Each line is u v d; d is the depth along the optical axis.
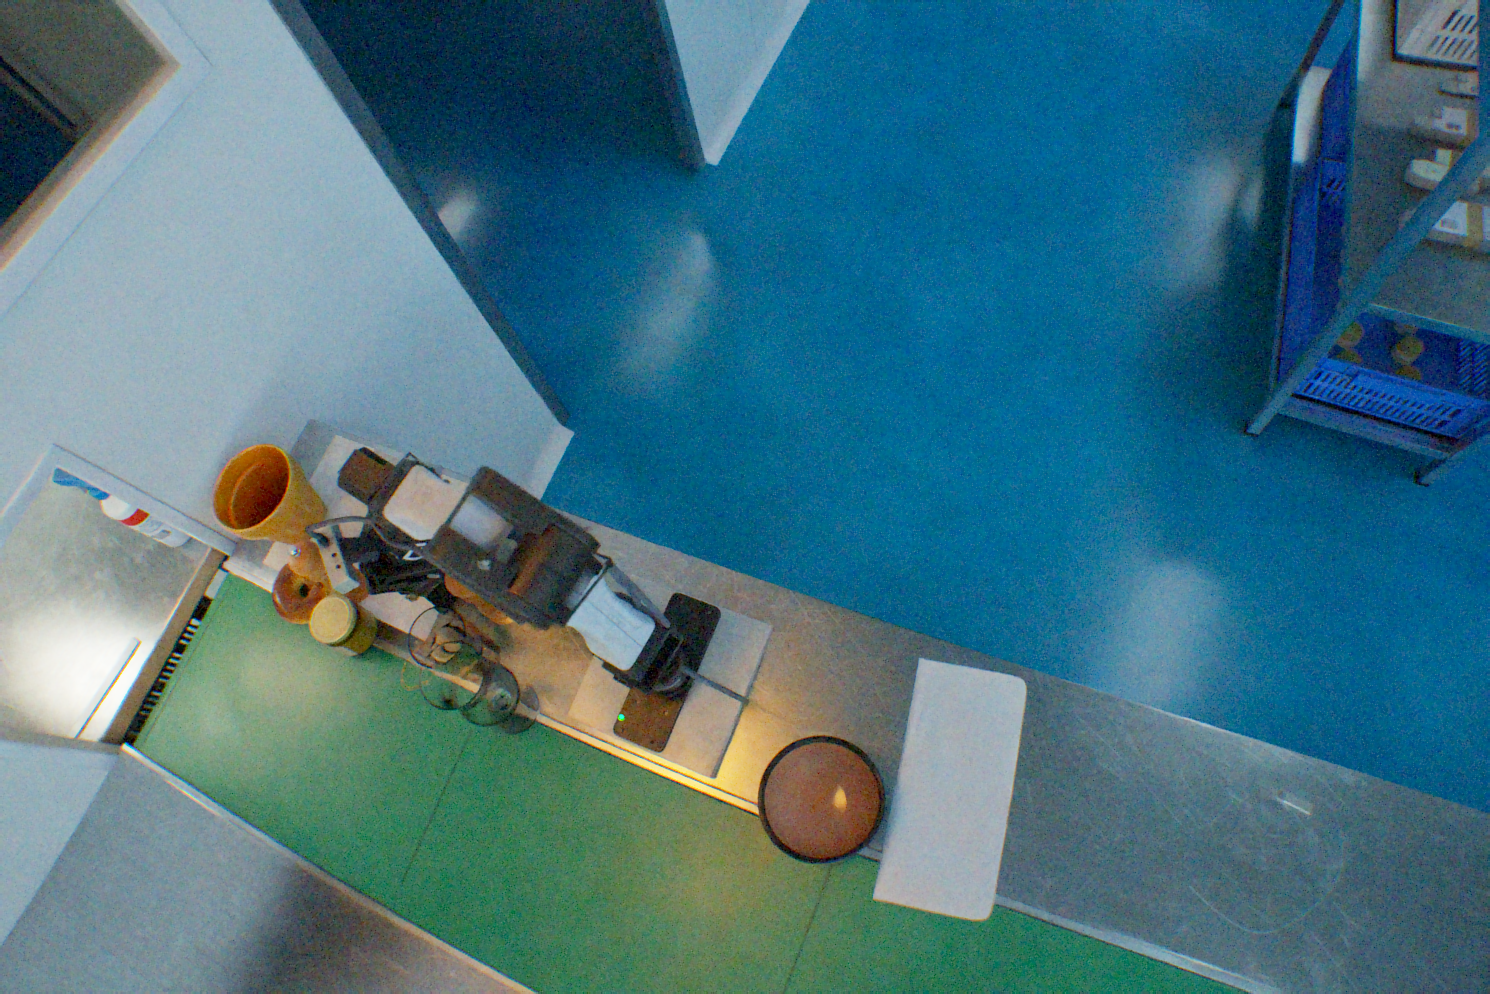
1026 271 2.176
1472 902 0.822
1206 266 2.109
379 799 1.047
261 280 1.163
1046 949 0.871
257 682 1.143
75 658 1.227
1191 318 2.049
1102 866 0.901
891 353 2.124
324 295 1.289
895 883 0.925
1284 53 2.408
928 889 0.918
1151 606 1.762
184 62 0.941
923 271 2.219
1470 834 0.849
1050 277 2.158
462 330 1.661
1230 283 2.077
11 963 1.013
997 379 2.051
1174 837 0.901
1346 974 0.812
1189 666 1.695
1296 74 2.206
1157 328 2.050
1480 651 1.604
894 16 2.692
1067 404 1.996
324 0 3.285
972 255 2.221
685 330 2.242
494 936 0.956
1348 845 0.865
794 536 1.952
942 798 0.961
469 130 2.735
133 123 0.907
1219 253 2.121
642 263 2.363
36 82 1.504
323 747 1.088
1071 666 1.735
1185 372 1.987
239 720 1.121
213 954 0.985
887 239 2.281
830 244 2.299
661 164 2.524
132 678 1.198
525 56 2.871
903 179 2.367
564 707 1.073
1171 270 2.118
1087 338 2.066
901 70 2.569
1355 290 1.401
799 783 0.967
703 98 2.354
